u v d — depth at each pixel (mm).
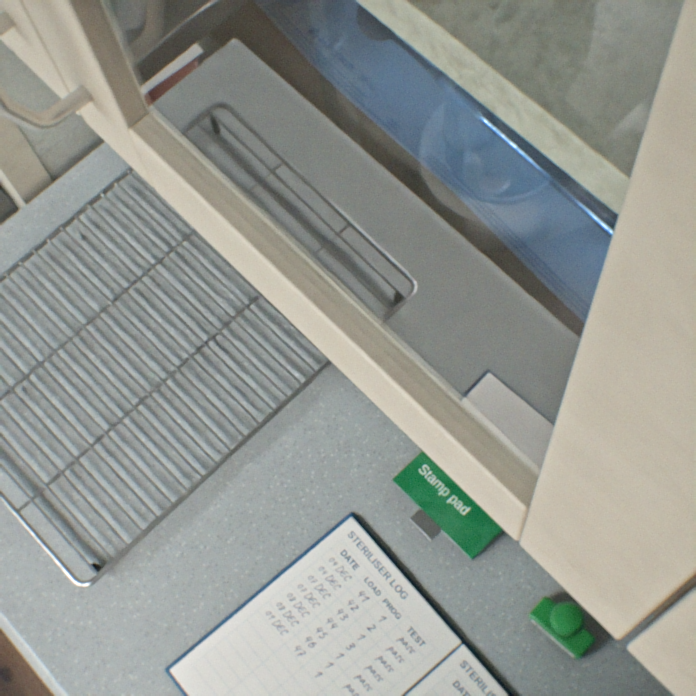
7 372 1137
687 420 246
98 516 1048
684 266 200
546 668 991
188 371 1121
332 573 1030
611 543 362
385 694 988
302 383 1077
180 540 1060
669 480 281
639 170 189
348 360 478
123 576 1052
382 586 1022
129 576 1052
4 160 1169
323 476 1071
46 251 1184
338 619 1014
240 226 476
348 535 1041
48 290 1136
